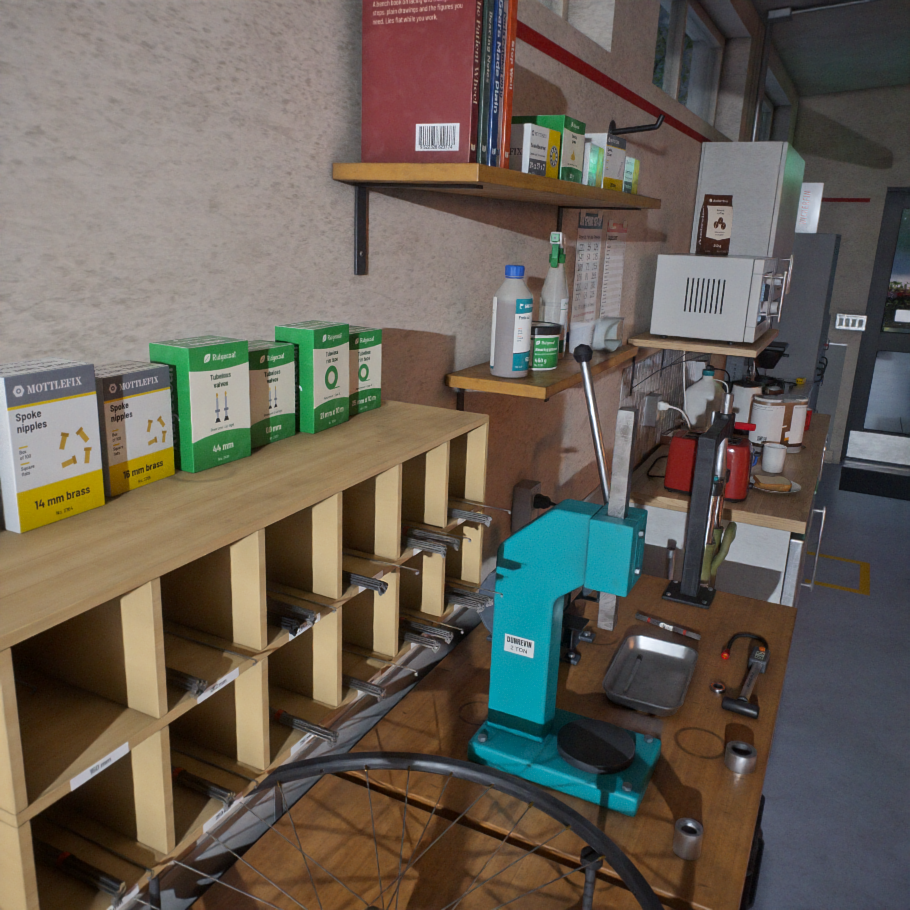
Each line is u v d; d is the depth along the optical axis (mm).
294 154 1021
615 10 2045
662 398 3300
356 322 1205
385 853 1127
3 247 698
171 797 593
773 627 1824
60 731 552
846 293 6337
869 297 6378
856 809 2618
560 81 1786
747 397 3557
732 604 1930
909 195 6179
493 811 1216
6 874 493
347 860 1113
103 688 590
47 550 562
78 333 778
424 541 876
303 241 1063
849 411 6620
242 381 775
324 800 1225
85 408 622
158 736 573
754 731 1439
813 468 3102
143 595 547
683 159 2989
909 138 5938
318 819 1186
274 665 814
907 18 4143
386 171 1056
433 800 1234
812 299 5025
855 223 6207
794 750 2904
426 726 1414
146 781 591
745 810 1241
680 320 2633
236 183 937
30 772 511
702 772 1323
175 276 876
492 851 1138
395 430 924
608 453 2662
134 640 562
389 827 1176
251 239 974
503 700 1334
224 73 895
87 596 497
